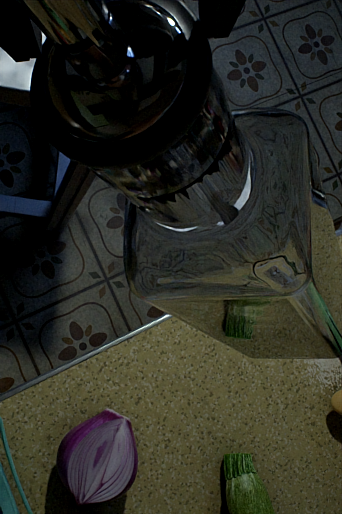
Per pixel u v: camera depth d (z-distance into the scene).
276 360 0.688
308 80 1.822
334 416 0.694
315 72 1.832
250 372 0.678
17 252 1.542
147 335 0.657
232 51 1.776
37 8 0.089
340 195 1.789
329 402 0.695
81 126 0.110
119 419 0.591
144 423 0.642
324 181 1.784
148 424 0.643
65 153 0.113
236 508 0.618
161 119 0.108
